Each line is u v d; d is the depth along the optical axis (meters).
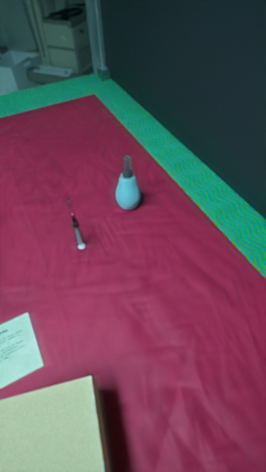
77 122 0.852
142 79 0.833
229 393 0.388
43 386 0.400
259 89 0.482
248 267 0.515
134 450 0.352
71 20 1.903
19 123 0.857
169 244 0.553
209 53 0.555
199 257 0.532
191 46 0.593
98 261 0.532
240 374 0.403
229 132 0.587
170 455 0.348
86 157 0.739
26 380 0.405
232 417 0.371
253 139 0.535
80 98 0.950
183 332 0.443
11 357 0.425
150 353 0.424
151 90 0.810
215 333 0.441
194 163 0.713
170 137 0.790
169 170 0.698
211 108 0.609
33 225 0.593
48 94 0.976
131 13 0.753
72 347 0.433
